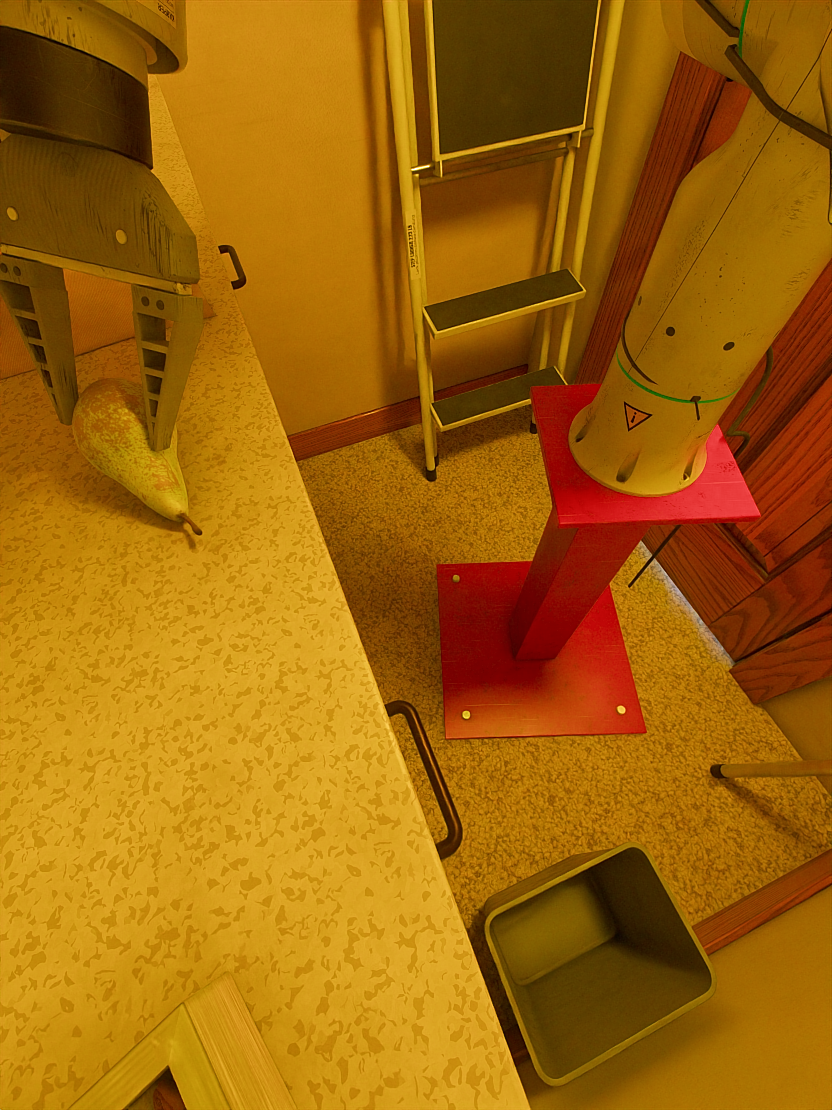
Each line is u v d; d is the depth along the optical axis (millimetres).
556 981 815
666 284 382
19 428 346
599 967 798
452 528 1347
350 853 209
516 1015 612
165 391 260
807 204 299
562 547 716
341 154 902
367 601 1240
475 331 1354
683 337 394
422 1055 177
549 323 1242
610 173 974
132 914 200
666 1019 606
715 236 335
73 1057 179
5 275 254
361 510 1386
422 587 1257
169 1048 149
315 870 206
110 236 226
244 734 235
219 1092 143
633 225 943
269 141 847
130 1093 144
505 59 781
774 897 849
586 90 852
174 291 237
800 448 803
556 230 1082
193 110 779
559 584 787
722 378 415
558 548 737
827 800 987
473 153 859
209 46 729
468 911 910
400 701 346
